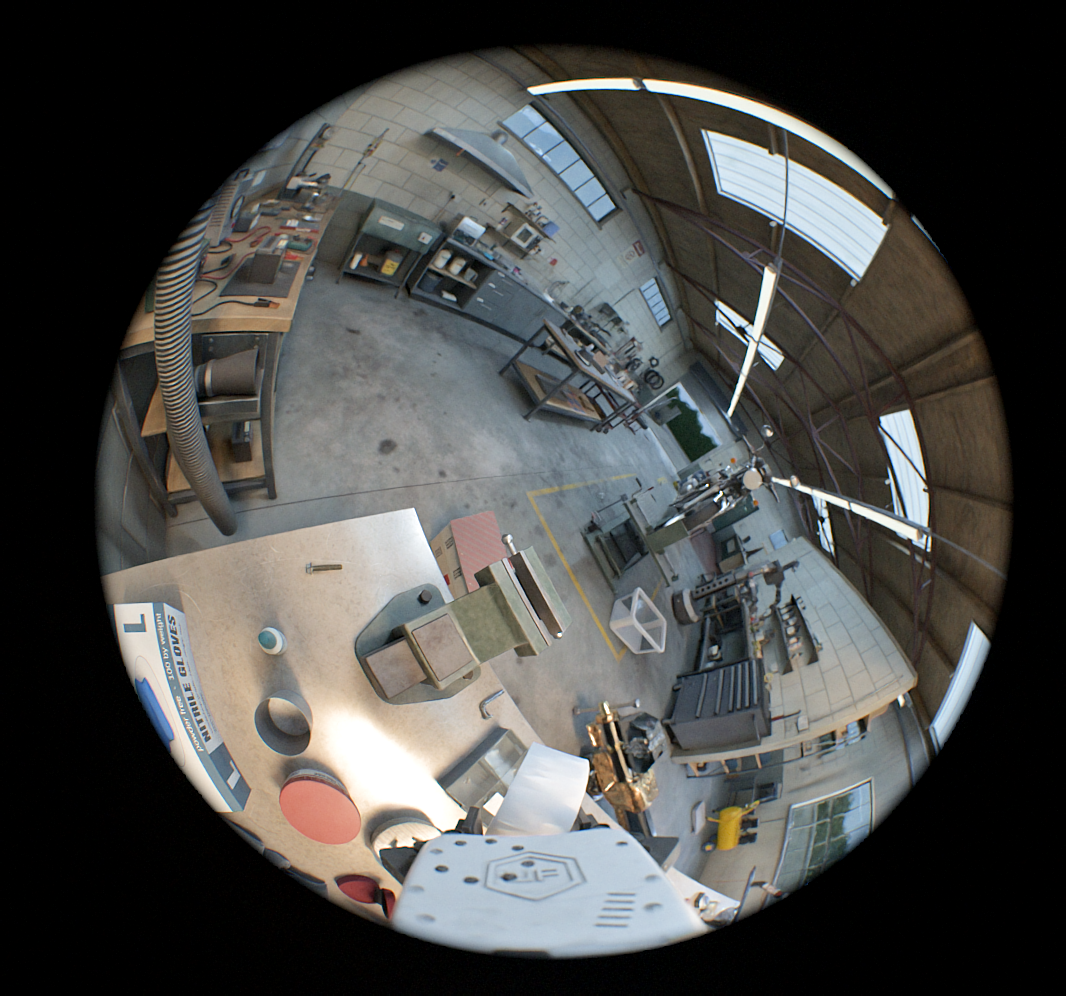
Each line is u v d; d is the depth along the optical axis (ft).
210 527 1.584
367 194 3.423
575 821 0.293
